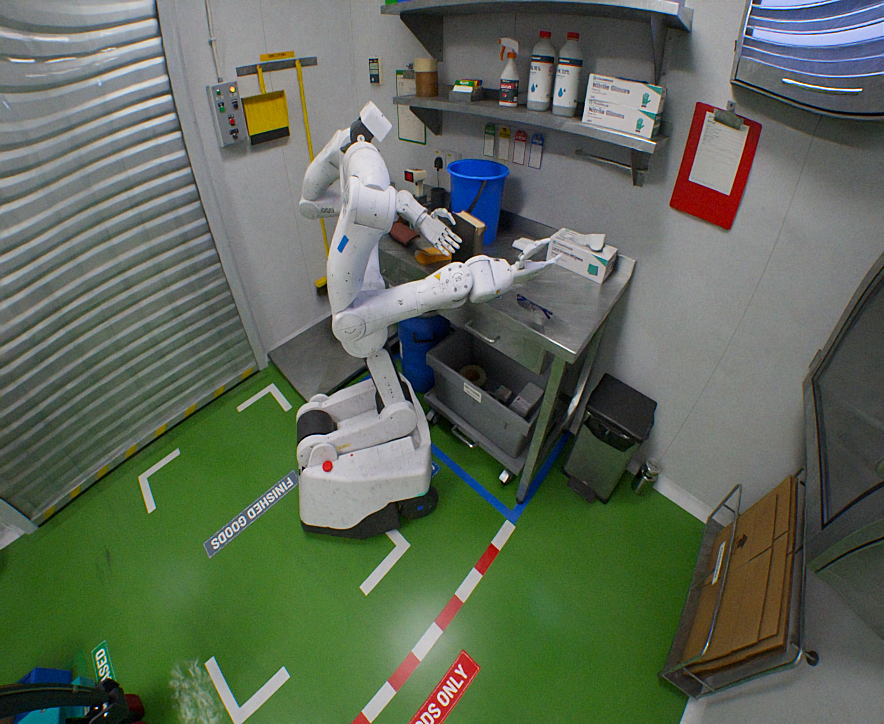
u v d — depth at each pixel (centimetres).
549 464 174.0
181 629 115.4
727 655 81.3
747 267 101.0
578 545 144.3
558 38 113.2
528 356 115.7
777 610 71.1
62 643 99.9
